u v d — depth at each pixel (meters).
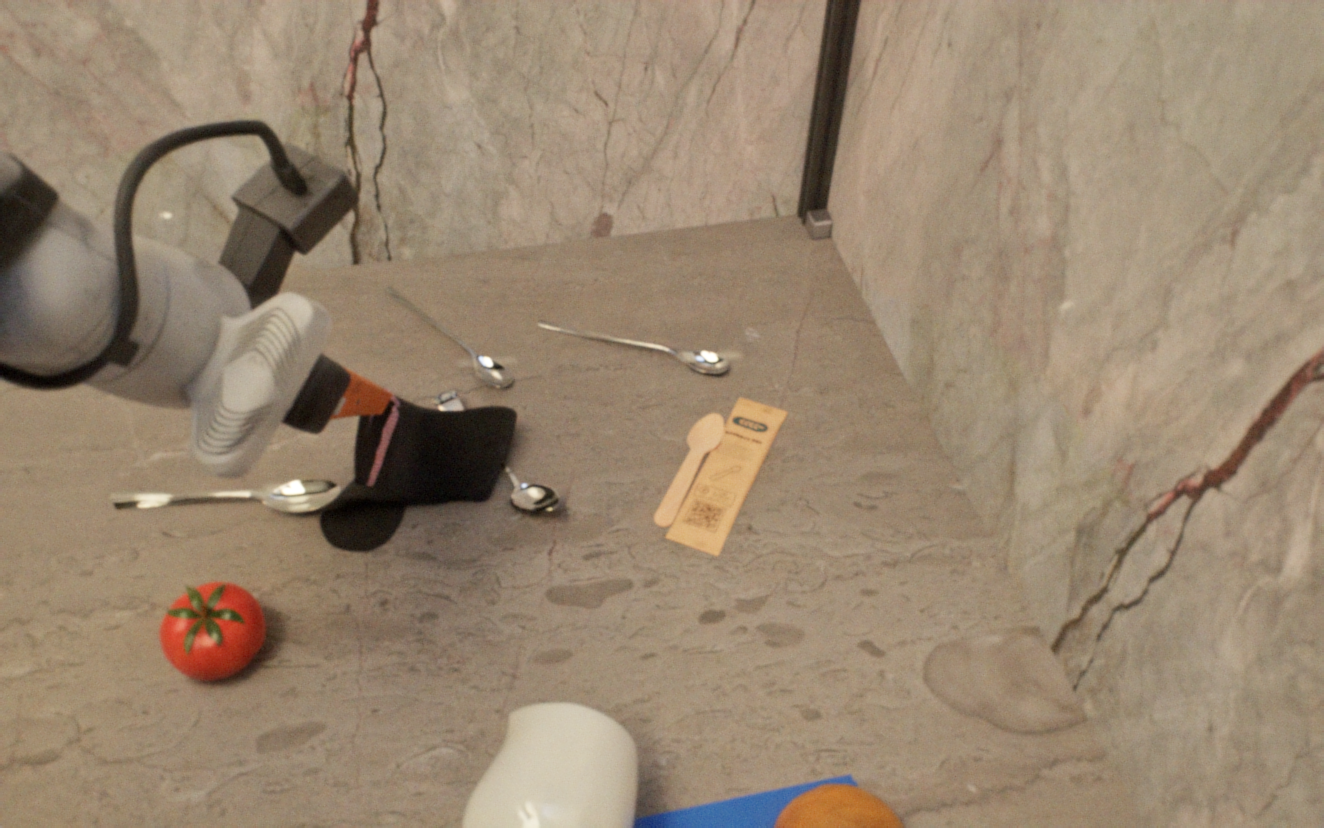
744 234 1.038
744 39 0.926
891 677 0.730
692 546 0.796
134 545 0.796
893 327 0.923
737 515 0.817
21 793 0.677
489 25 0.876
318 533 0.804
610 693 0.720
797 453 0.858
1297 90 0.479
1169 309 0.577
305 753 0.693
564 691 0.721
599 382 0.907
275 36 0.851
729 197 1.030
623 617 0.758
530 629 0.751
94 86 0.852
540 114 0.936
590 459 0.852
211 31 0.840
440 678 0.727
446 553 0.792
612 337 0.932
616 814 0.596
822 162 1.005
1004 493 0.776
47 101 0.853
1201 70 0.532
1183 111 0.548
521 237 1.016
